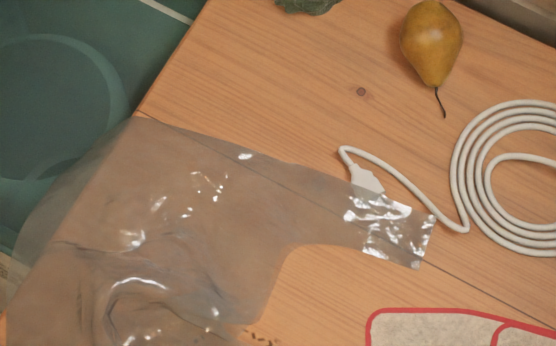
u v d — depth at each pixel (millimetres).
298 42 1135
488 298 1034
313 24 1143
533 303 1032
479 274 1043
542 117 1097
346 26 1142
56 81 1460
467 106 1108
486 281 1040
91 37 1440
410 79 1120
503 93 1114
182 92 1113
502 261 1048
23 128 1536
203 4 1200
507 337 1016
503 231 1052
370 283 1039
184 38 1139
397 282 1039
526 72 1123
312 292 1035
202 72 1122
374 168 1083
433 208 1056
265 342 1017
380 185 1060
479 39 1137
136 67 1447
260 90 1114
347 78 1120
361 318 1026
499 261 1048
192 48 1132
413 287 1038
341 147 1080
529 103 1104
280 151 1089
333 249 1051
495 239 1050
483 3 1198
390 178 1079
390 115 1104
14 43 1326
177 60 1127
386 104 1109
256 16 1146
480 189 1068
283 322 1024
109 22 1366
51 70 1431
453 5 1152
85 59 1383
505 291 1037
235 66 1124
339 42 1135
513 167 1084
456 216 1064
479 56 1130
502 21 1209
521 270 1044
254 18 1145
